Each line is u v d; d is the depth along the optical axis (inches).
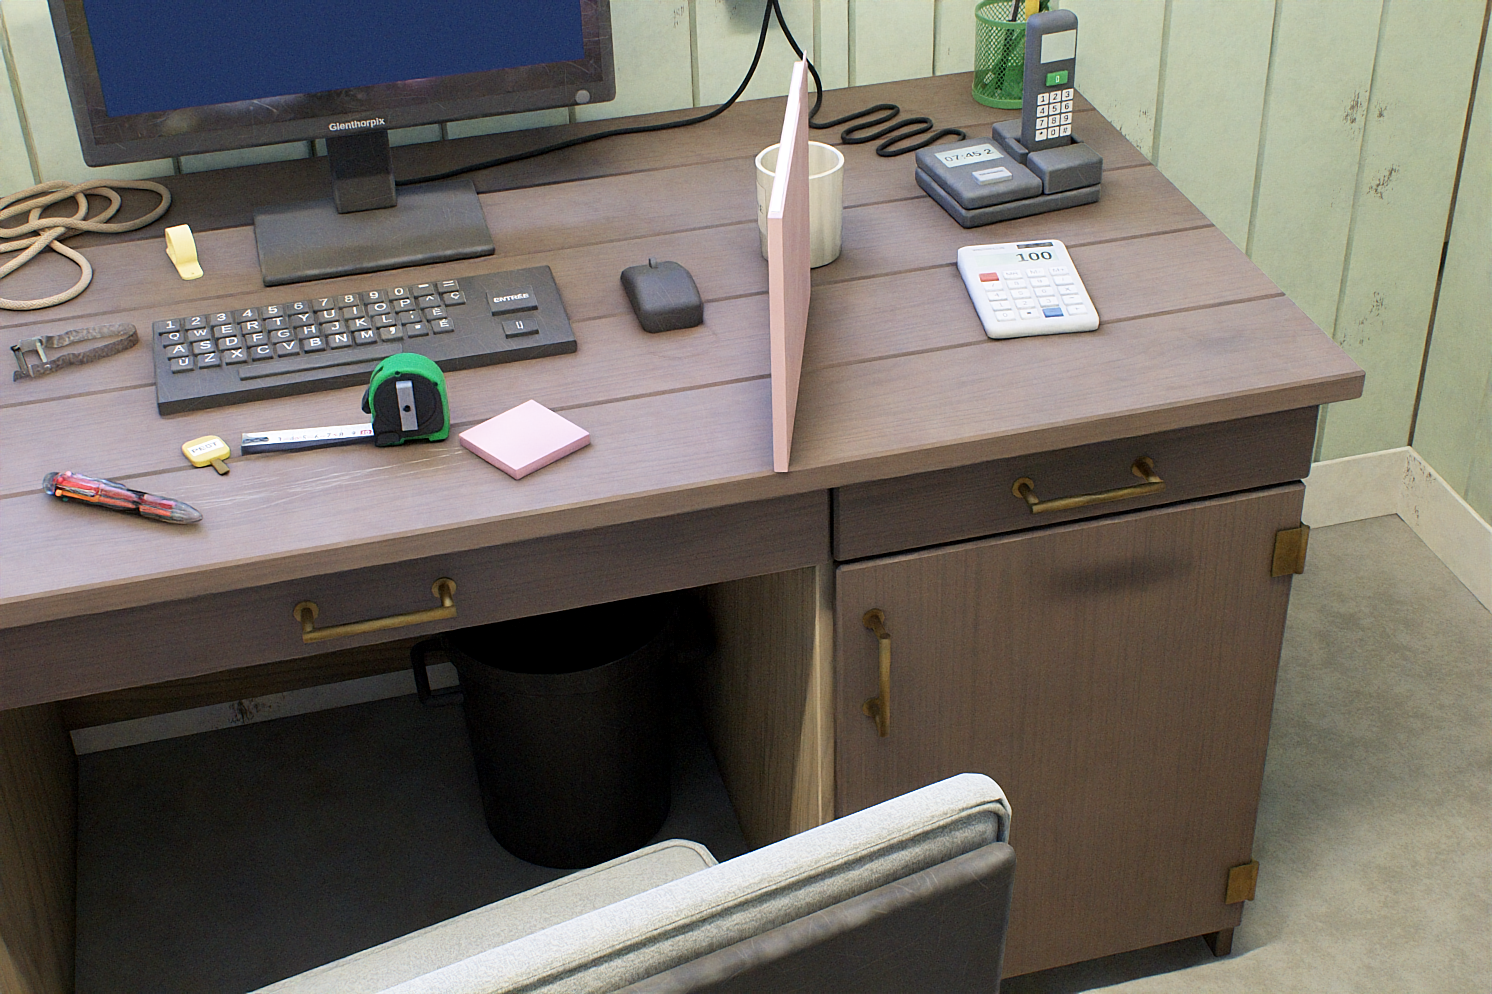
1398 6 95.95
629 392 68.85
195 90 73.72
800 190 67.34
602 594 66.98
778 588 76.44
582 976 40.35
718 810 94.82
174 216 80.99
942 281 74.76
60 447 66.95
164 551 61.88
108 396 69.57
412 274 76.36
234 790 96.89
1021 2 87.84
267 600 63.79
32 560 61.68
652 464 65.13
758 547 67.58
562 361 70.70
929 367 69.67
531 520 63.28
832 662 72.19
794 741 78.28
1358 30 96.09
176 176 84.09
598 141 85.84
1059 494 69.65
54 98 82.20
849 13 89.55
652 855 67.01
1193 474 70.70
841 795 74.70
